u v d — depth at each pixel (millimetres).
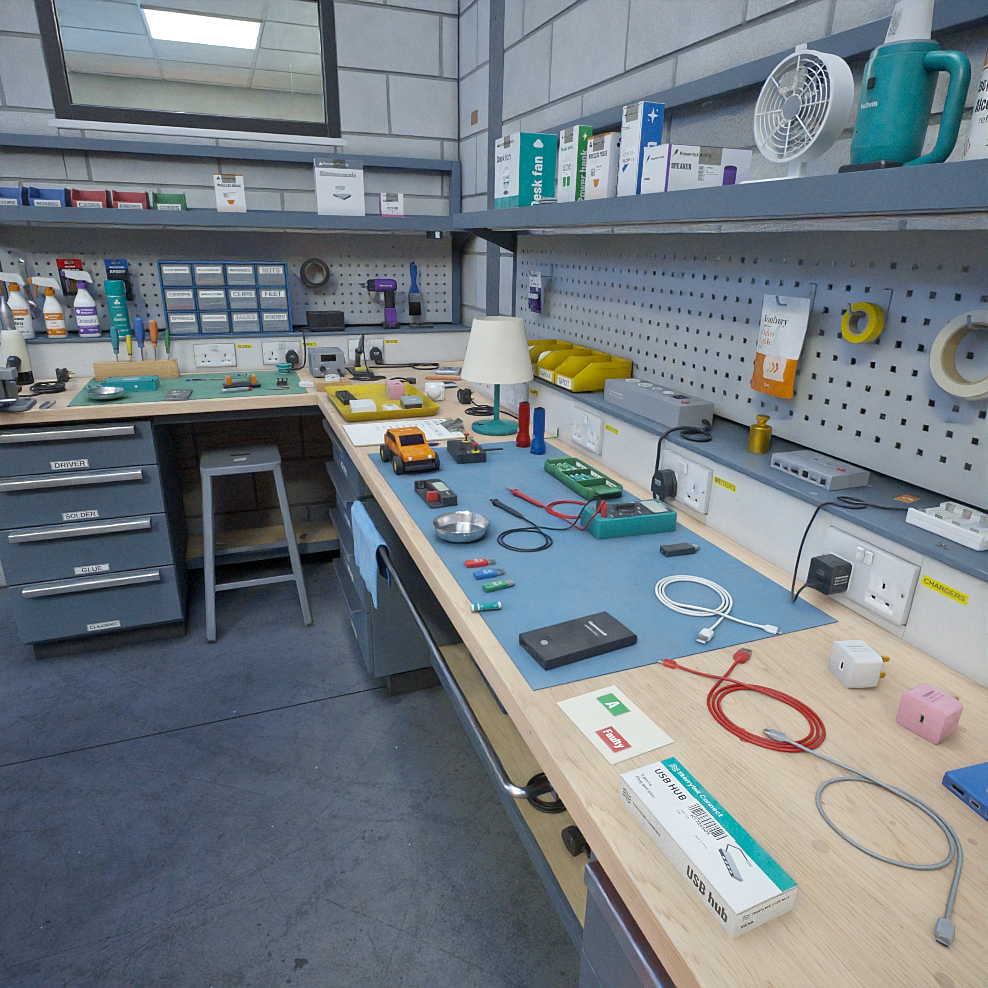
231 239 2688
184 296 2553
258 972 1375
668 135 1602
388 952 1419
